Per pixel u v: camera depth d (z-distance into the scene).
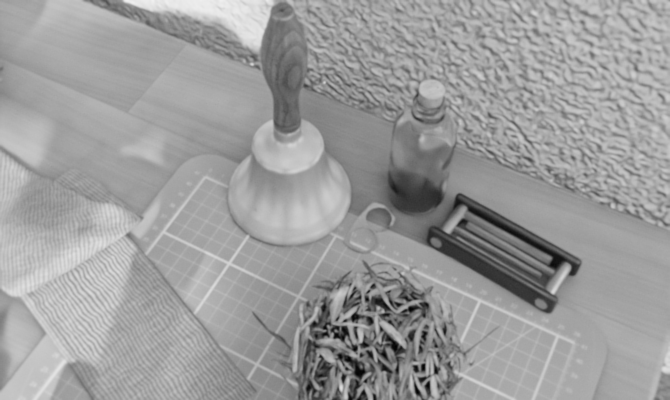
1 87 0.601
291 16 0.413
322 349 0.409
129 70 0.613
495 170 0.563
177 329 0.482
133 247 0.514
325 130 0.582
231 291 0.501
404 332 0.410
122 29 0.639
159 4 0.660
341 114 0.591
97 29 0.639
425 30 0.546
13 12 0.648
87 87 0.602
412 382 0.405
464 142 0.610
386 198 0.548
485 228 0.523
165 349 0.474
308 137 0.498
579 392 0.466
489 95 0.562
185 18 0.658
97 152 0.567
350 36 0.584
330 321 0.429
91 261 0.510
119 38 0.633
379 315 0.425
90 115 0.586
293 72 0.435
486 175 0.561
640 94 0.502
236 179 0.538
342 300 0.421
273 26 0.416
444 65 0.562
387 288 0.429
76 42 0.630
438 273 0.511
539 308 0.494
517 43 0.518
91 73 0.611
